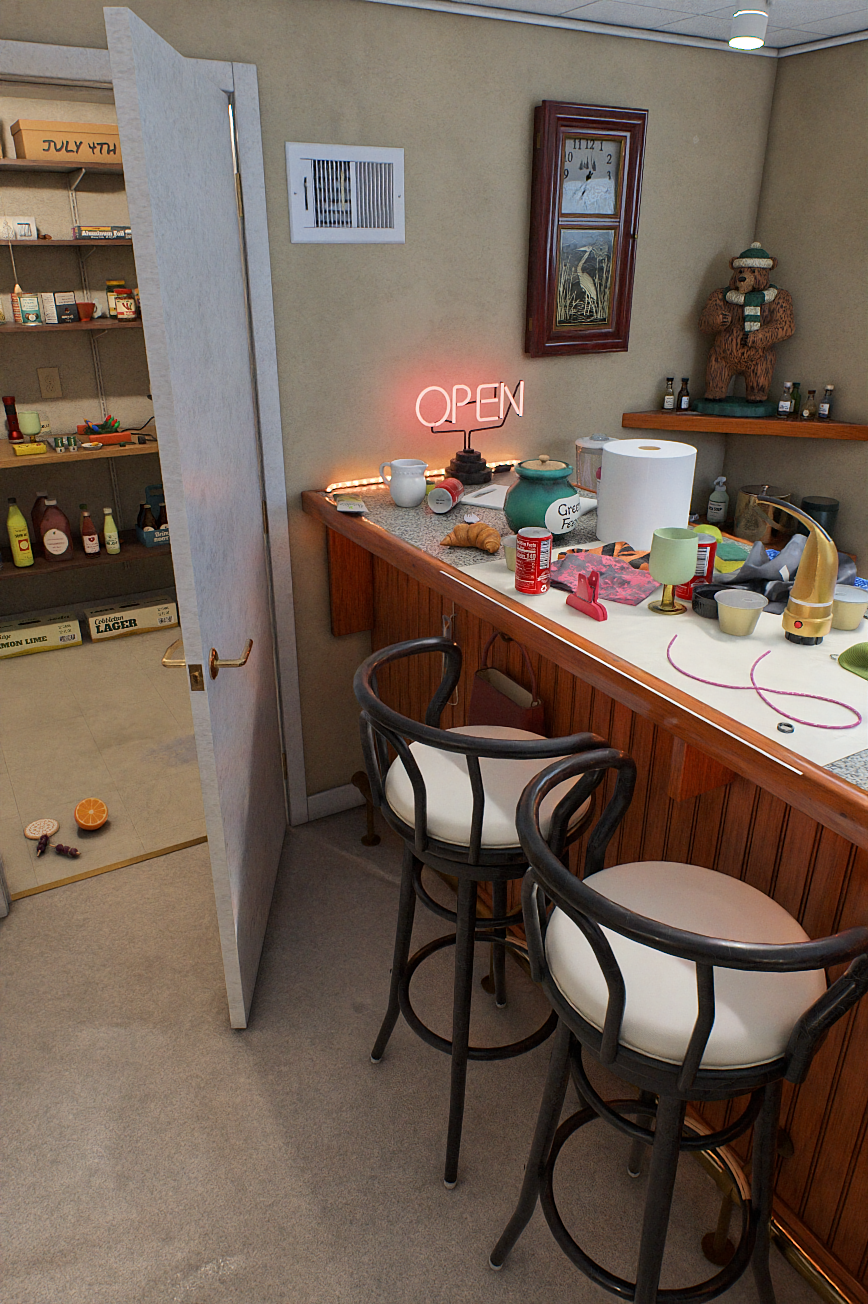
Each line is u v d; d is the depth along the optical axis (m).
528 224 2.480
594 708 1.800
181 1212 1.685
